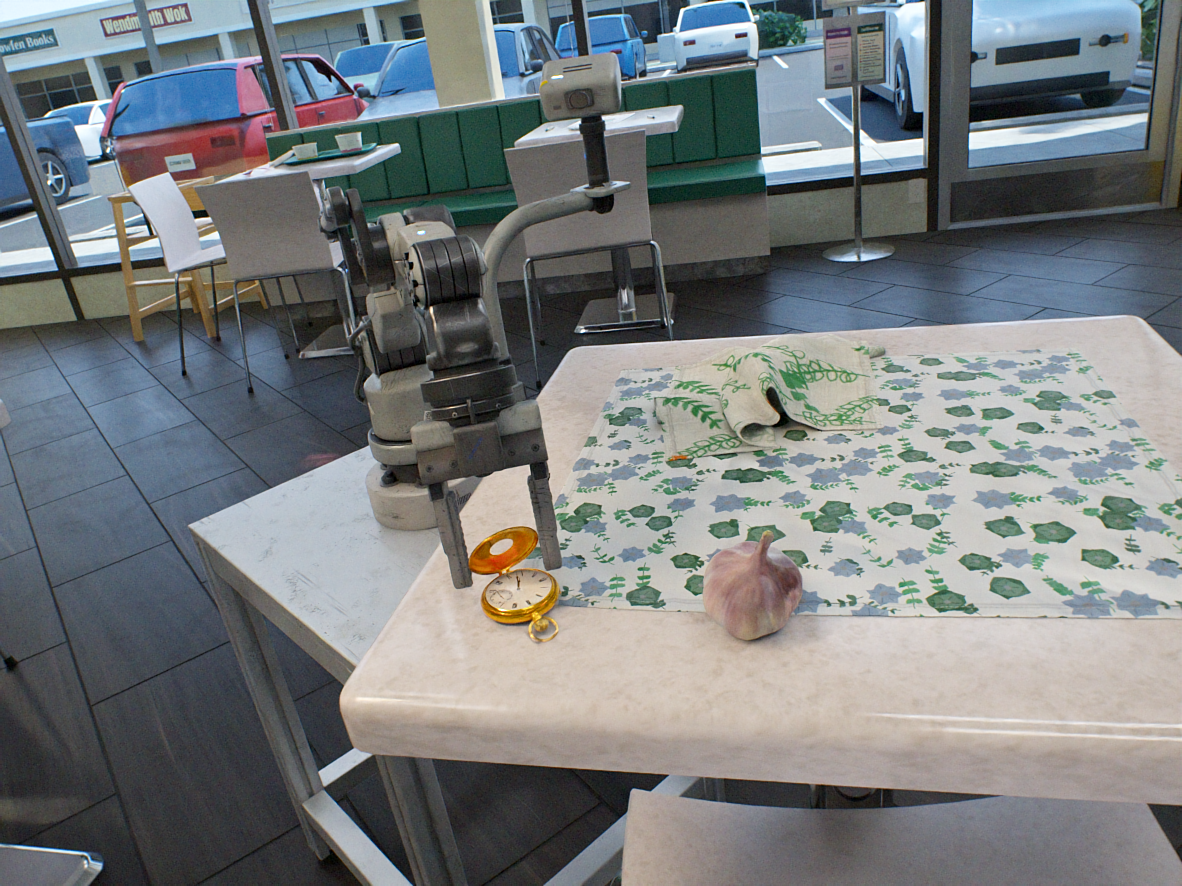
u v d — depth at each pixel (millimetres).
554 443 760
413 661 513
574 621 526
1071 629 458
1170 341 2646
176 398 3499
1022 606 479
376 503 1023
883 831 729
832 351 833
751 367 744
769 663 468
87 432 3278
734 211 3799
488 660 504
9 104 4613
